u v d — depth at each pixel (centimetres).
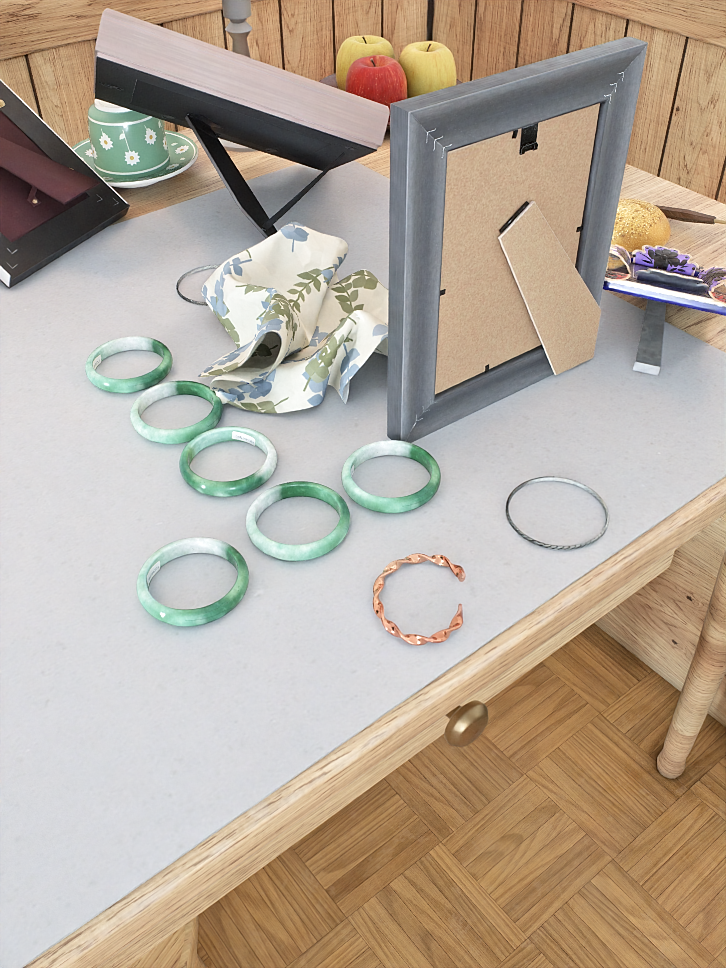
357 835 126.7
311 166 102.3
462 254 61.7
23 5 130.1
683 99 142.4
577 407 72.0
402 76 109.3
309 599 57.9
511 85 55.6
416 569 59.7
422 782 132.4
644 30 142.6
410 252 58.2
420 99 53.6
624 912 118.8
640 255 82.9
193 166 105.5
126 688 53.2
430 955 115.1
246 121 87.1
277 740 50.6
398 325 62.0
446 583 58.8
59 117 142.2
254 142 96.9
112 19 76.7
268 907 119.6
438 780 132.6
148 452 68.5
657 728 138.6
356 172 103.5
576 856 124.3
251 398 72.6
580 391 73.5
